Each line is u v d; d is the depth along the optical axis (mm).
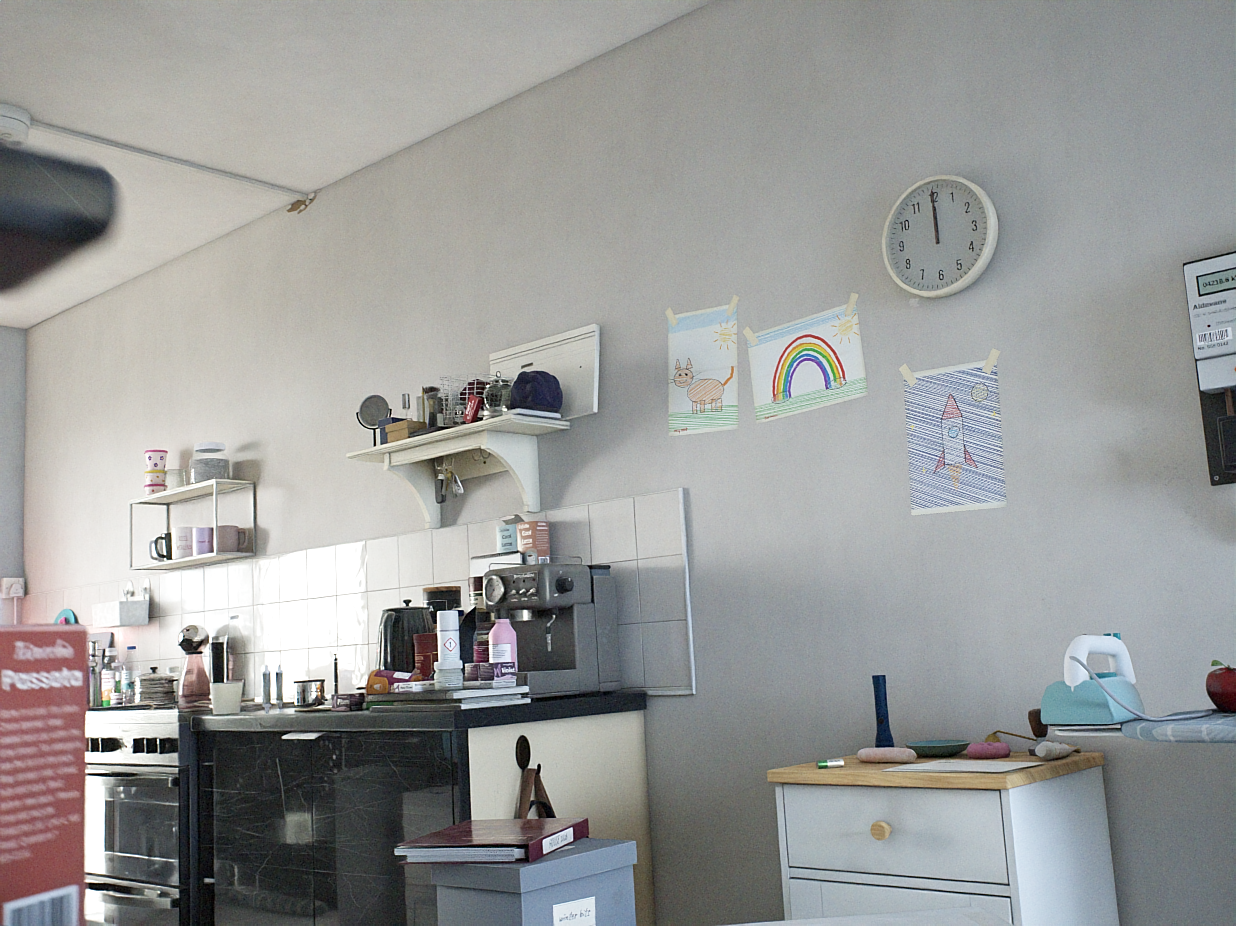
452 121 3737
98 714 3610
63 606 5203
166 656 4626
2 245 155
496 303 3577
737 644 2934
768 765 2852
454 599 3449
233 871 3186
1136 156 2399
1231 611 2229
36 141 3712
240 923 3149
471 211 3679
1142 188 2387
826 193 2861
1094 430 2414
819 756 2766
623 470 3210
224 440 4484
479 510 3561
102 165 3911
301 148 3869
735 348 3000
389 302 3907
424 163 3842
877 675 2559
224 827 3228
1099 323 2423
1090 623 2392
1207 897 2220
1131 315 2383
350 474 3975
